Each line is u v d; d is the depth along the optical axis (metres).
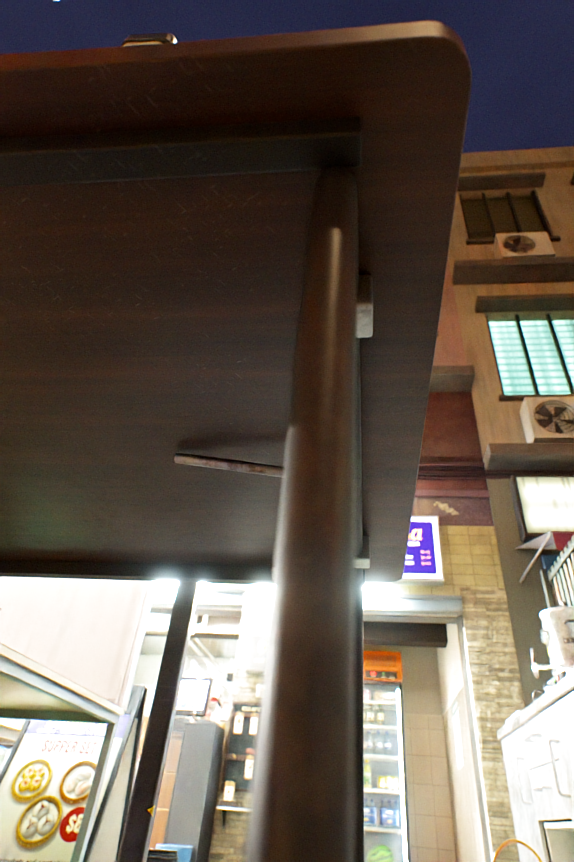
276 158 0.302
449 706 5.479
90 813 2.186
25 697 2.187
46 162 0.313
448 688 5.530
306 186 0.337
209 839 3.859
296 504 0.165
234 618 5.875
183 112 0.307
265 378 0.484
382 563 0.795
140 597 2.802
